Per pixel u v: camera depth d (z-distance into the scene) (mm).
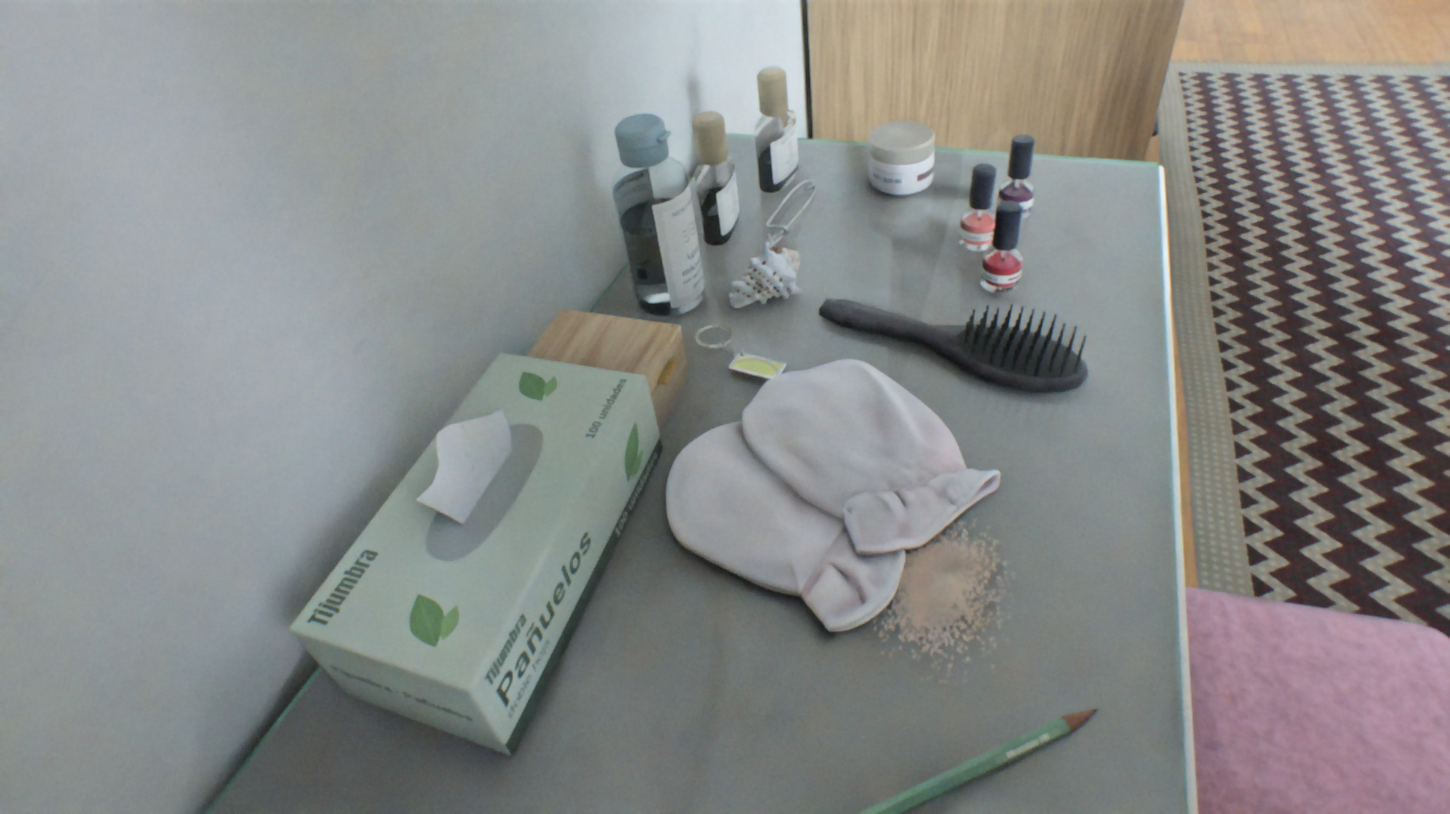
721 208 714
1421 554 1170
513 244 609
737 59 972
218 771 432
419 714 413
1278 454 1337
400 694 401
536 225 633
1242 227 1822
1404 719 605
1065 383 535
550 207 648
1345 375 1447
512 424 490
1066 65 1058
